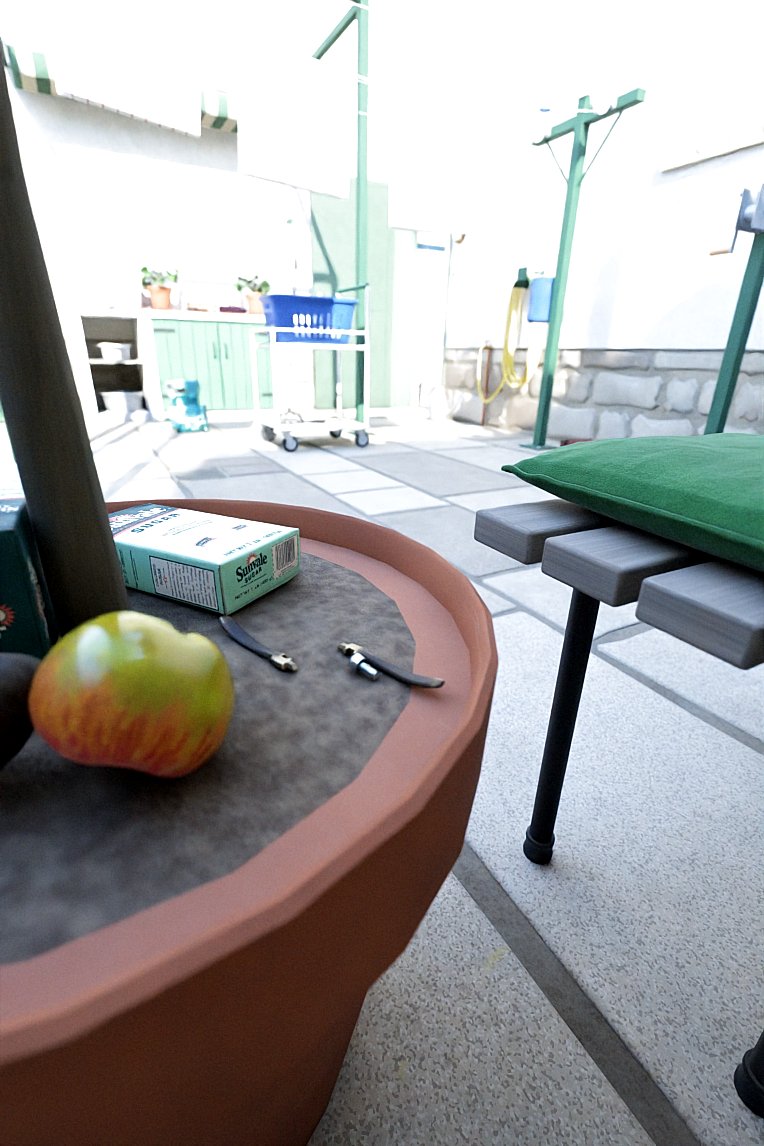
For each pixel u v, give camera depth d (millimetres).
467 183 2427
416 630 365
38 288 261
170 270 4526
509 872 628
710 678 1019
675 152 2763
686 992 513
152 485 2342
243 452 3135
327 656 328
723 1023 490
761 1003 506
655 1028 485
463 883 619
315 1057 286
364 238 3435
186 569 368
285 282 4987
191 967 137
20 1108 127
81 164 4022
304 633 354
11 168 244
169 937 172
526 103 3573
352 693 294
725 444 381
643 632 1193
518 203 3776
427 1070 454
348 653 330
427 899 229
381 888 185
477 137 2374
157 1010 135
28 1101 127
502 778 767
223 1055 158
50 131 3879
